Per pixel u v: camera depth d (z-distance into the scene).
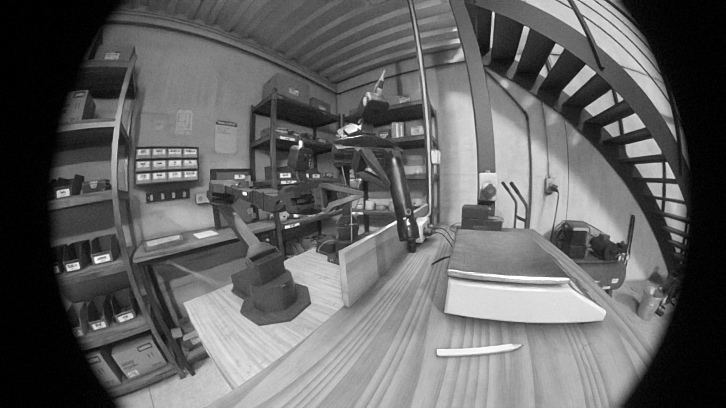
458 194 1.926
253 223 1.364
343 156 0.333
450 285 0.284
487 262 0.284
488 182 0.828
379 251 0.471
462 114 1.775
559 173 1.321
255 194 0.404
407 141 1.858
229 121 1.294
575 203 1.248
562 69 0.828
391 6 1.119
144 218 0.729
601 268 0.832
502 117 1.560
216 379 0.641
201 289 1.092
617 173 0.893
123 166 0.560
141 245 0.624
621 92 0.372
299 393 0.156
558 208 1.363
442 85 1.823
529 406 0.090
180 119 0.909
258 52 1.383
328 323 0.303
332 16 1.218
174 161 0.834
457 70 1.700
